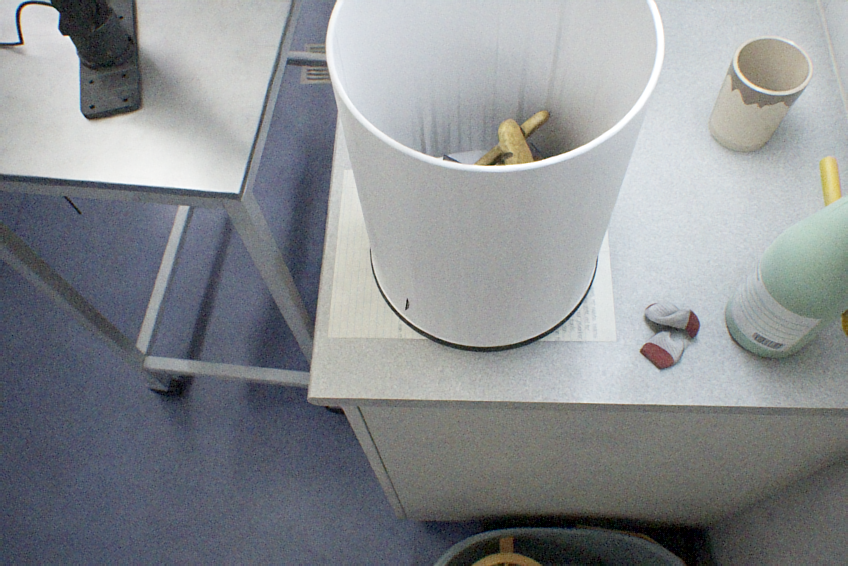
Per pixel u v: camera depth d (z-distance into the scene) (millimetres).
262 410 1688
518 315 700
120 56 929
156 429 1681
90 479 1639
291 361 1736
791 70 807
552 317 744
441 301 684
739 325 735
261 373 1511
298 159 1985
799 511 1013
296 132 2025
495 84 761
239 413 1688
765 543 1127
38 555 1574
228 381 1722
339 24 573
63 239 1912
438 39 696
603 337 767
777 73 825
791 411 739
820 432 802
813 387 735
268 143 2013
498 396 746
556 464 983
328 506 1589
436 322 735
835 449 863
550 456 945
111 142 894
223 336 1772
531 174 490
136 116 910
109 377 1741
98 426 1691
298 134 2021
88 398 1721
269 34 958
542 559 1500
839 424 773
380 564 1533
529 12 667
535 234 565
